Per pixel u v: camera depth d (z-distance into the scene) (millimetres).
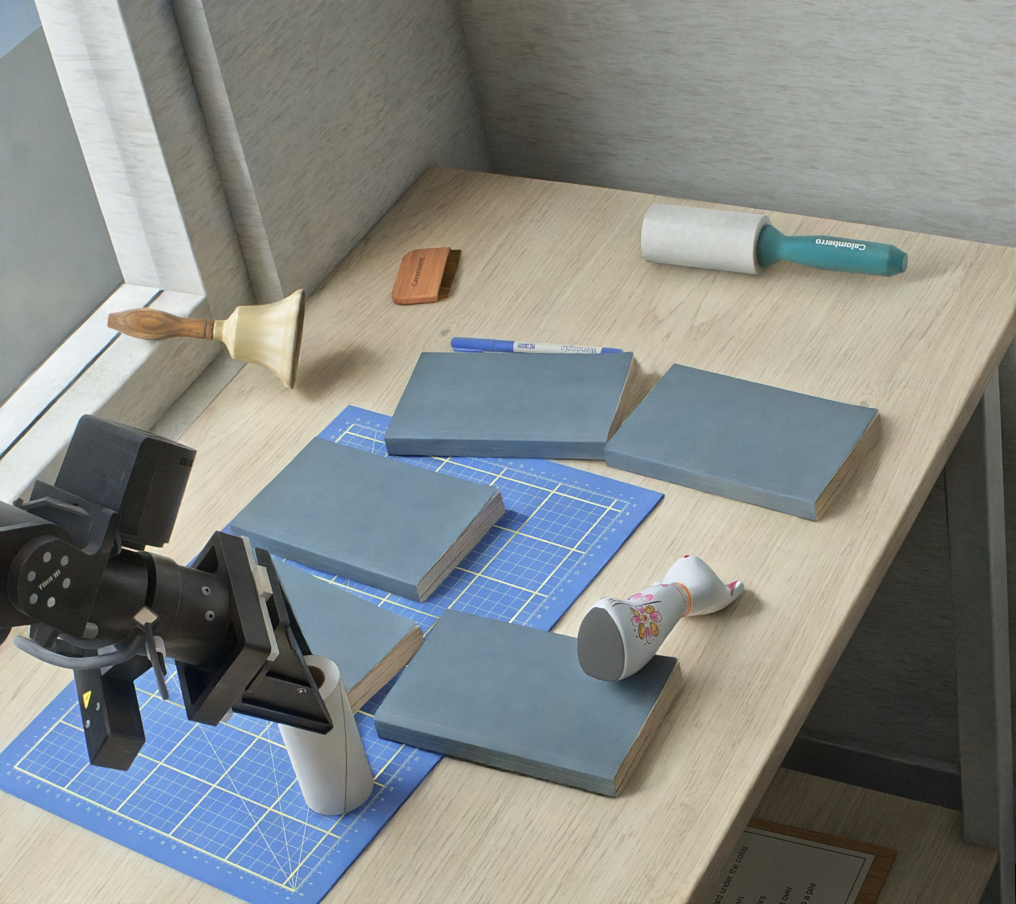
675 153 2045
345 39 1882
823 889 2229
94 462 1260
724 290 1830
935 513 2211
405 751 1488
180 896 1425
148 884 1437
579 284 1868
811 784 2342
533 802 1441
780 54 1914
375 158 1968
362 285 1917
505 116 2105
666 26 1947
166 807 1482
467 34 2054
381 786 1468
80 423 1271
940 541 2234
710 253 1822
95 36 1681
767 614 1538
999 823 2211
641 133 2046
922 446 1646
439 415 1723
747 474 1620
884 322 1766
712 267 1836
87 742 1317
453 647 1524
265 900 1409
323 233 1920
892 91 1888
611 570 1595
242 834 1454
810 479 1605
